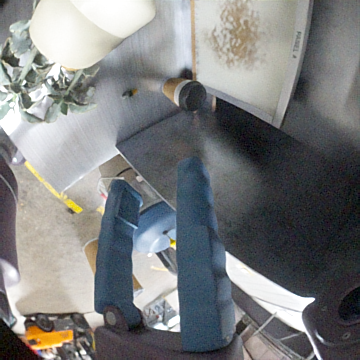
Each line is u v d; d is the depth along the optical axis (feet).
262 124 1.253
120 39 0.422
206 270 0.223
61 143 0.721
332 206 0.730
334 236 0.598
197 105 0.997
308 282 0.471
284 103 0.724
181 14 0.755
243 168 0.938
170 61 0.981
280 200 0.786
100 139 0.953
